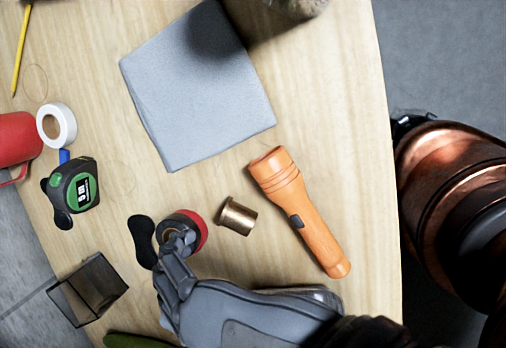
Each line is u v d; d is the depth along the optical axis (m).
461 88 0.934
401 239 0.905
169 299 0.162
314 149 0.302
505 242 0.468
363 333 0.099
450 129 0.765
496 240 0.490
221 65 0.286
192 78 0.299
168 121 0.323
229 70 0.285
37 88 0.379
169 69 0.302
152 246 0.407
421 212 0.670
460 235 0.540
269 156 0.276
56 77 0.364
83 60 0.344
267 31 0.277
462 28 0.873
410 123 0.896
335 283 0.346
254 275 0.375
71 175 0.344
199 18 0.276
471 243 0.515
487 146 0.670
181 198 0.367
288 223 0.338
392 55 0.967
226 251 0.374
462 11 0.856
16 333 0.415
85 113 0.368
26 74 0.377
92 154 0.386
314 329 0.115
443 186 0.622
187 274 0.155
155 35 0.296
